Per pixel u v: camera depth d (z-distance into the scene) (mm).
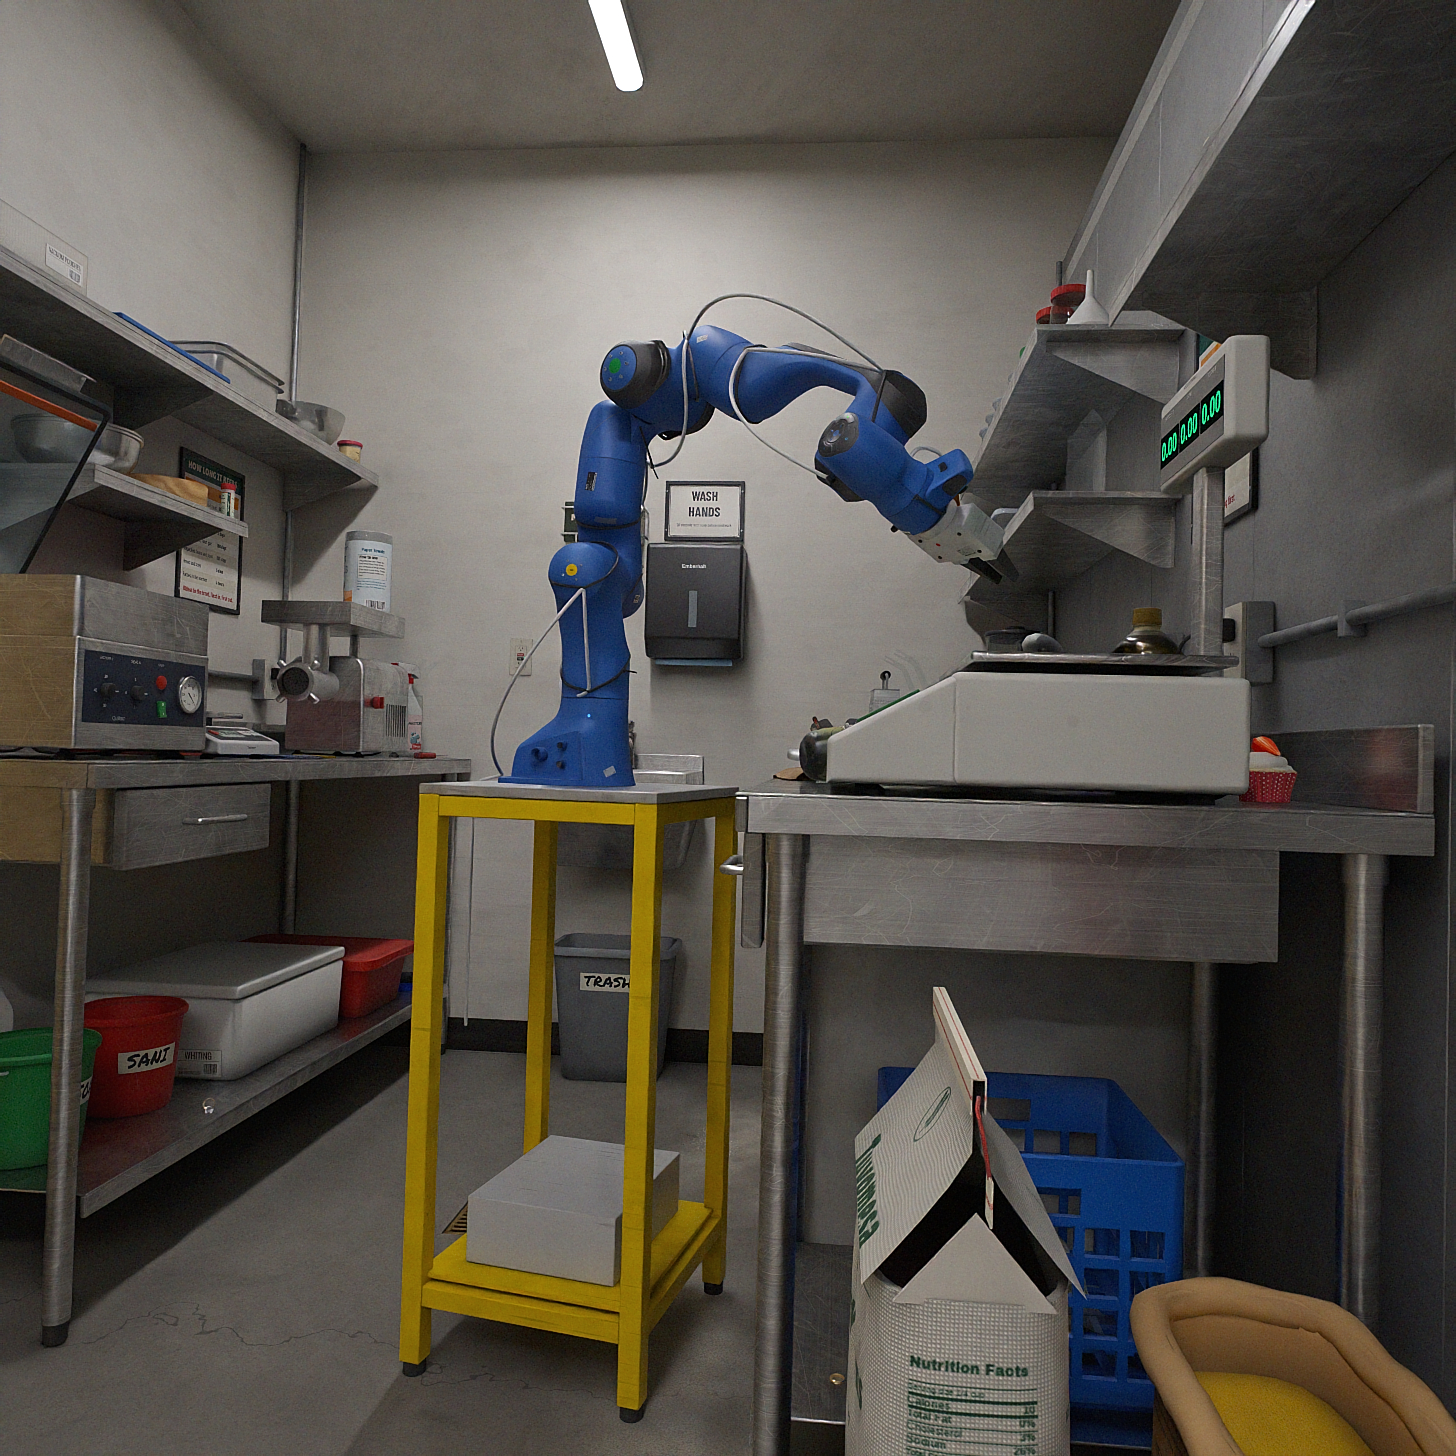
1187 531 1971
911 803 1140
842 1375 1274
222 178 3041
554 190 3445
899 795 1193
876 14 2784
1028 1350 751
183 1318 1781
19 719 1717
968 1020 1687
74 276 2100
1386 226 1267
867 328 3345
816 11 2779
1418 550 1178
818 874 1220
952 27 2825
